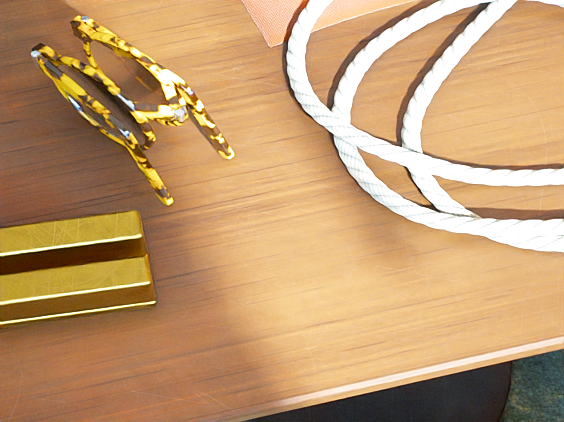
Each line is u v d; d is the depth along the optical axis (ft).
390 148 2.887
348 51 3.087
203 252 2.862
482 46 3.088
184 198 2.921
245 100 3.031
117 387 2.728
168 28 3.122
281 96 3.034
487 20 3.084
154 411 2.704
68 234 2.753
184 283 2.830
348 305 2.803
